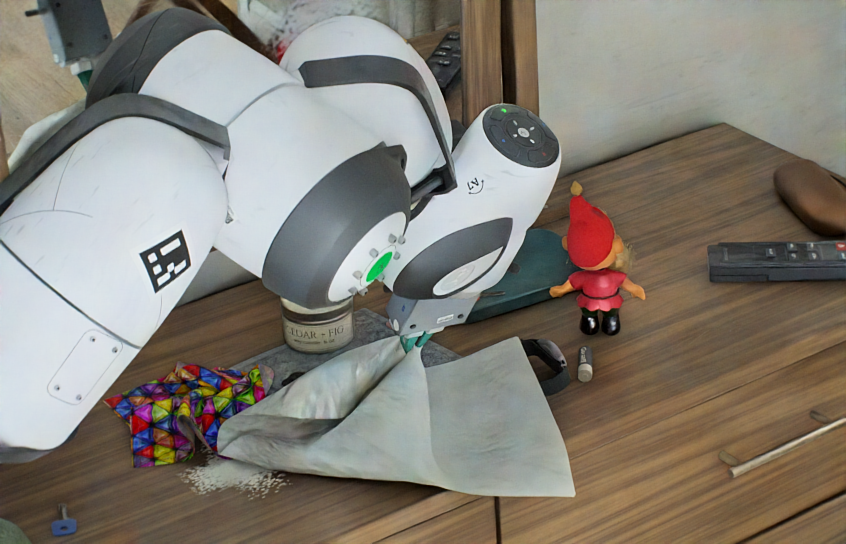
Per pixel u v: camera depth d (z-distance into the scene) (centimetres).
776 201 223.6
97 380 105.3
